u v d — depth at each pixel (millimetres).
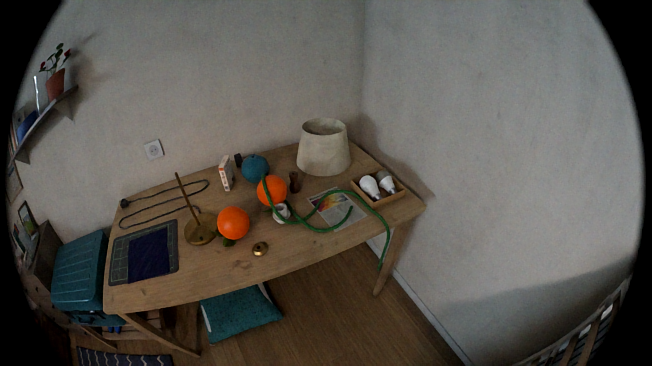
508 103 461
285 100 975
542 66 291
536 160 419
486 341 642
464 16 453
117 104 567
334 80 1023
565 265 312
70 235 590
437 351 885
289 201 790
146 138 732
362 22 885
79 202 598
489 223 642
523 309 471
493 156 575
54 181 417
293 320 1114
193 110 794
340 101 1106
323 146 843
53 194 427
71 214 570
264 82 881
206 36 641
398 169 1062
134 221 670
